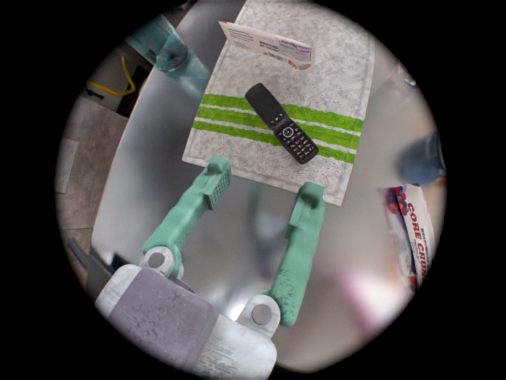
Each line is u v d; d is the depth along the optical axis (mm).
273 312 76
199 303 52
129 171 288
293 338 194
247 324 73
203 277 233
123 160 295
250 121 230
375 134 191
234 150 233
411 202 149
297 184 207
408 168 178
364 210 188
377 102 192
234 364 54
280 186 212
